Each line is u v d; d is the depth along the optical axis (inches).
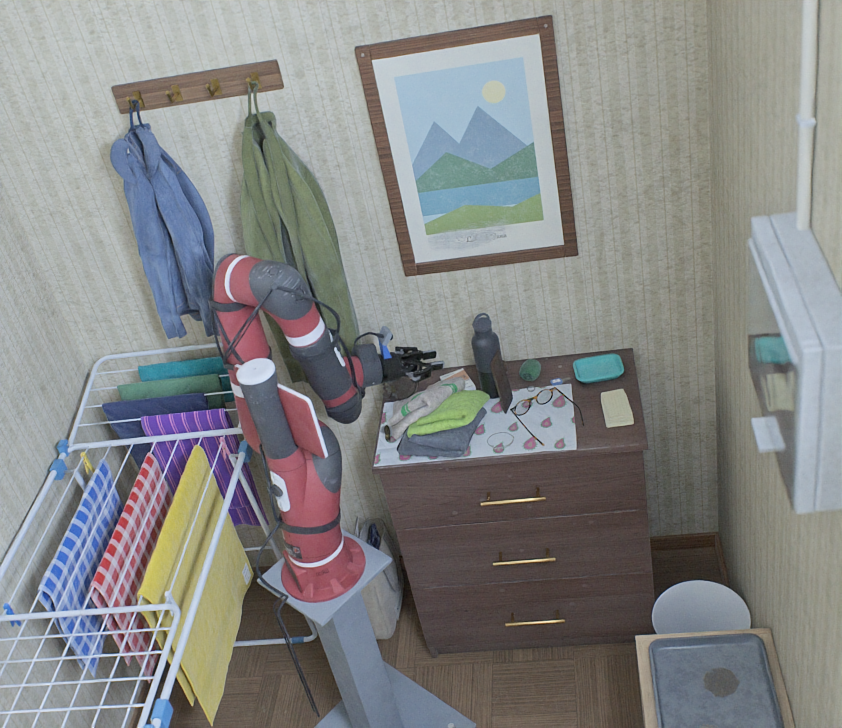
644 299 107.13
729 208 88.30
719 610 109.27
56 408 110.37
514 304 108.65
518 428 103.27
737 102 78.29
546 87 93.53
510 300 108.39
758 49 67.69
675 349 110.57
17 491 101.44
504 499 102.51
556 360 111.32
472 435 102.02
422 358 104.80
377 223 104.08
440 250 104.87
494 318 109.88
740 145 79.03
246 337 90.34
